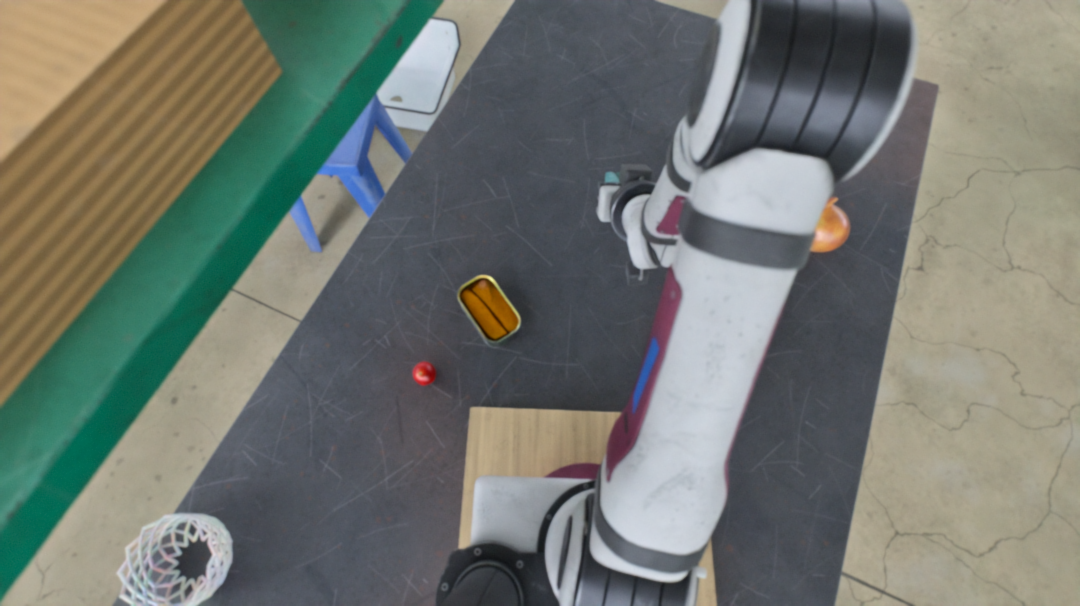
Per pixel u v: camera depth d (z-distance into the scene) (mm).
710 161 204
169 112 198
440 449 663
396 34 262
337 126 247
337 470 654
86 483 193
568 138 852
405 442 667
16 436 178
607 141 849
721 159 200
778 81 173
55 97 164
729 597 596
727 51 180
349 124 255
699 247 210
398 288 751
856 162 185
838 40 169
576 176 823
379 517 632
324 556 616
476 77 906
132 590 567
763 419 673
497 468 637
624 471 260
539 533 439
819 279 749
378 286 752
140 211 202
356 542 622
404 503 638
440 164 835
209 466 658
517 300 741
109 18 177
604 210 579
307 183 243
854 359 703
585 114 871
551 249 773
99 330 193
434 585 603
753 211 196
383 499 640
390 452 662
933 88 885
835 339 714
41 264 176
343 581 606
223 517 634
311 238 1663
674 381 234
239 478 652
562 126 862
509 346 715
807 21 170
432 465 655
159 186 206
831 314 728
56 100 163
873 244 770
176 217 211
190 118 207
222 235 209
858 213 791
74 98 166
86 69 168
